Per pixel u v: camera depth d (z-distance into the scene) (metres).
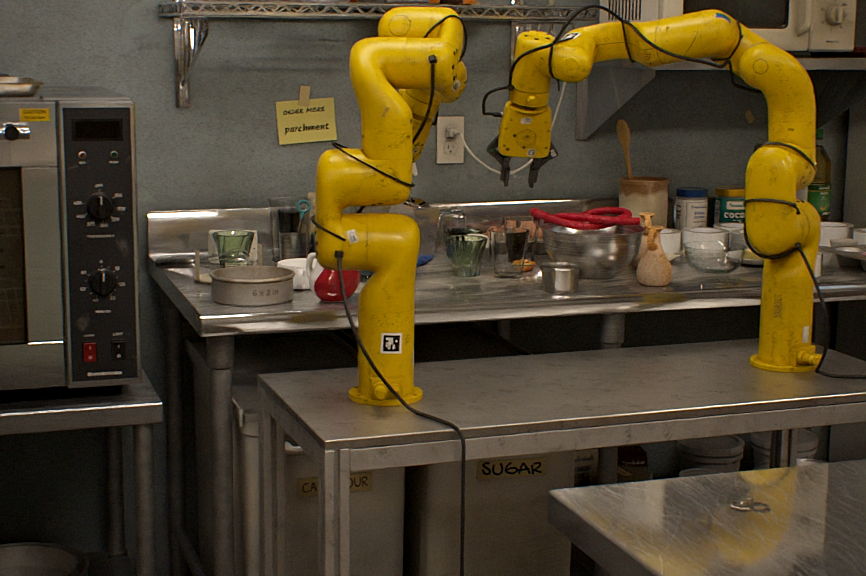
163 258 3.080
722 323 3.821
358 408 2.354
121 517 3.291
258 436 2.601
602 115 3.470
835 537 1.466
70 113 2.553
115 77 3.214
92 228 2.599
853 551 1.427
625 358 2.738
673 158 3.692
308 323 2.640
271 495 2.588
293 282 2.835
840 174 3.860
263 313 2.614
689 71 3.665
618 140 3.634
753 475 1.670
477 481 2.838
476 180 3.530
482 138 3.517
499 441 2.268
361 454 2.191
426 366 2.656
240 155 3.334
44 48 3.156
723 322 3.822
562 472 2.895
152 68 3.237
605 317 2.896
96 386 2.654
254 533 2.718
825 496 1.597
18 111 2.519
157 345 3.347
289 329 2.633
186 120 3.281
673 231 3.393
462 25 2.430
